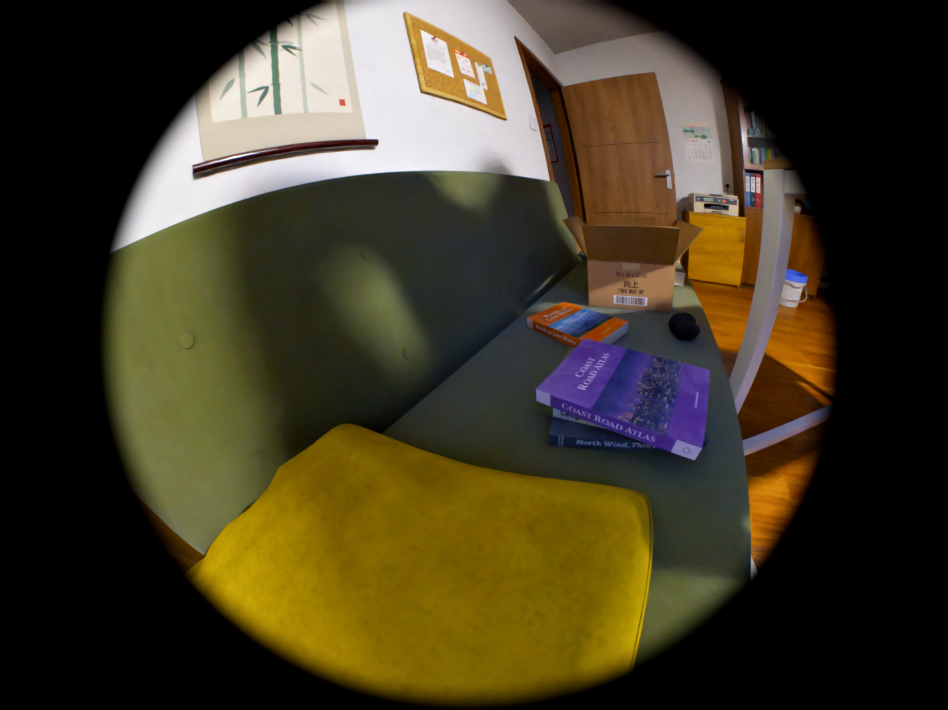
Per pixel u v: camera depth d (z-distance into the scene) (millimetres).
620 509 140
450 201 569
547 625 72
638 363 310
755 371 271
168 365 178
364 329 417
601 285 615
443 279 554
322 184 343
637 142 1540
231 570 81
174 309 185
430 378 524
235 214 240
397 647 60
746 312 1107
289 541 112
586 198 2148
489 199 687
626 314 578
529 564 105
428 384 520
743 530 113
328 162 464
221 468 220
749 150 908
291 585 84
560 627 71
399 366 469
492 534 134
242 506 230
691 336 392
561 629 70
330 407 366
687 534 142
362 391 411
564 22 980
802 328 750
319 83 353
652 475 218
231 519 211
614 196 1967
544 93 1912
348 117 452
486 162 930
